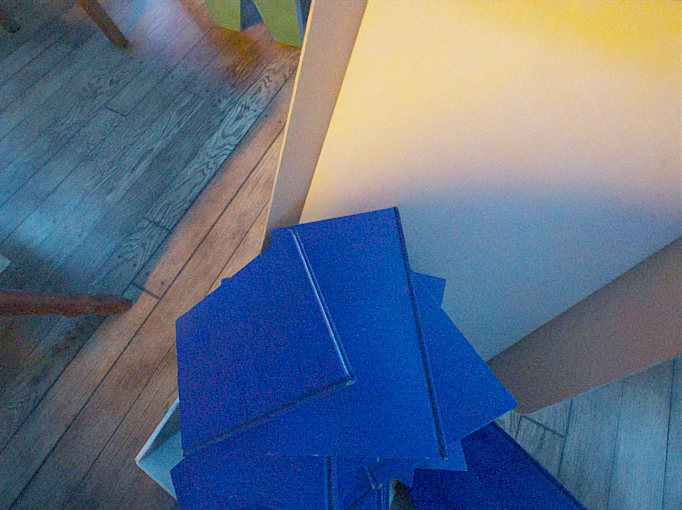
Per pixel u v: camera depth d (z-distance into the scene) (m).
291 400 0.154
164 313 0.369
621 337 0.158
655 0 0.123
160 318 0.367
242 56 0.538
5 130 0.477
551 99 0.154
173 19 0.576
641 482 0.304
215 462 0.192
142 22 0.574
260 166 0.450
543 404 0.181
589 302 0.192
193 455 0.211
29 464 0.312
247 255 0.397
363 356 0.170
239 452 0.187
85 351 0.353
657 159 0.147
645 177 0.153
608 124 0.149
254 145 0.464
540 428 0.322
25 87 0.512
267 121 0.482
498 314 0.234
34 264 0.394
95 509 0.298
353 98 0.201
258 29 0.565
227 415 0.179
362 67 0.188
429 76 0.174
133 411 0.330
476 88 0.166
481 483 0.215
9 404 0.333
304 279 0.172
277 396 0.160
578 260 0.187
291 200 0.232
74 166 0.451
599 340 0.170
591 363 0.166
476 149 0.182
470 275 0.228
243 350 0.187
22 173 0.447
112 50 0.545
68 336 0.360
